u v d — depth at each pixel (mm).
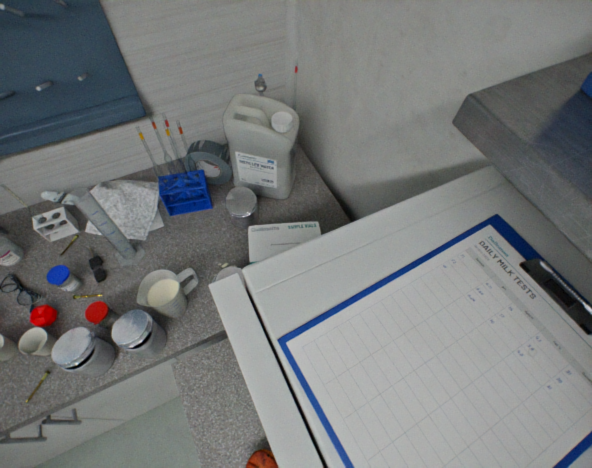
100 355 757
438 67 591
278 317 360
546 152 230
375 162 885
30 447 1082
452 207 440
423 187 746
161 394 1298
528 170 238
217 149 990
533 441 305
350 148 977
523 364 339
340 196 1163
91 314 797
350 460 295
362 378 328
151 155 1151
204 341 869
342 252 401
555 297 375
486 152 263
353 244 407
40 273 927
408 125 716
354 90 850
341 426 307
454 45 546
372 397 320
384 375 330
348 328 352
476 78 532
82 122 923
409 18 609
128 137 1057
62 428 1070
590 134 241
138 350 747
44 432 1019
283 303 368
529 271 390
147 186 1069
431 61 600
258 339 350
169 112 1050
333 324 354
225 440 744
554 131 241
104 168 1109
